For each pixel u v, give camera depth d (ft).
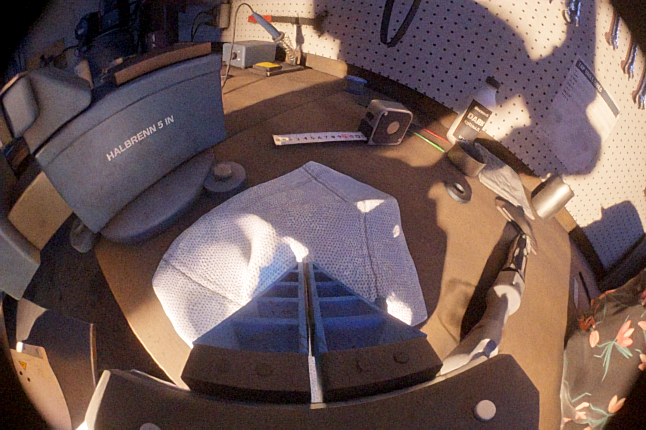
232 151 0.712
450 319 0.466
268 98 1.069
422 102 1.444
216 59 0.389
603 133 0.417
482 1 0.549
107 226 0.349
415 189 0.786
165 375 1.121
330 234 0.480
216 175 0.533
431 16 0.856
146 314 0.315
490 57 0.828
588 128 0.529
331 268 0.438
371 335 0.212
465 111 1.041
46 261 1.531
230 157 0.689
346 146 0.871
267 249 0.351
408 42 1.100
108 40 1.348
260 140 0.784
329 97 1.233
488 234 0.726
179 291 0.328
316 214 0.506
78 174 0.208
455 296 0.515
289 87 1.244
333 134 0.873
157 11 1.810
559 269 0.715
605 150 0.456
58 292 1.446
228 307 0.368
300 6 1.214
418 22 0.942
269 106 0.999
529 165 1.098
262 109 0.964
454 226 0.704
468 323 0.460
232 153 0.704
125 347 1.786
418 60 1.163
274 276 0.357
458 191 0.864
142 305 0.324
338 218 0.508
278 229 0.382
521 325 0.463
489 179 1.030
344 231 0.495
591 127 0.501
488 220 0.788
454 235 0.674
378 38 1.188
